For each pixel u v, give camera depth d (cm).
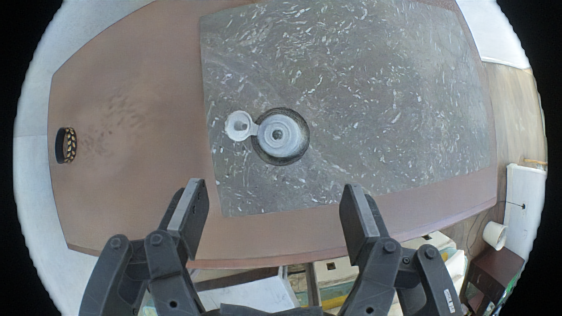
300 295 96.9
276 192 25.6
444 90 23.5
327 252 26.0
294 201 25.6
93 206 27.7
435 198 24.7
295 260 26.2
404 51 23.5
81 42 36.0
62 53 33.2
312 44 24.2
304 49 24.3
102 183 27.2
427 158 24.3
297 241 26.0
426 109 23.9
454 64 23.0
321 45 24.1
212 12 24.6
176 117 25.8
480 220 127.9
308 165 25.2
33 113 46.0
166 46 25.2
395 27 23.3
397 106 24.1
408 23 23.1
